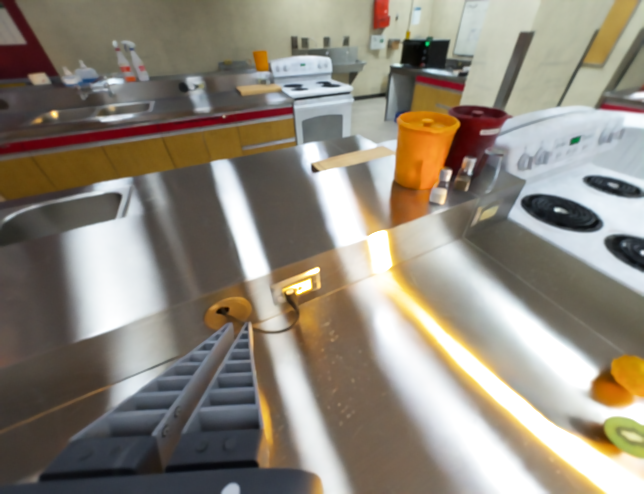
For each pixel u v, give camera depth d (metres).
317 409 0.445
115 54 3.981
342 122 2.980
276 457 0.396
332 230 0.601
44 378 0.406
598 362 0.501
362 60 5.758
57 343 0.393
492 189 0.741
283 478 0.084
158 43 4.128
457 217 0.715
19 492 0.081
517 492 0.363
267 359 0.513
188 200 0.991
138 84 2.323
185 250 0.553
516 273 0.681
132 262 0.527
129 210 0.941
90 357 0.423
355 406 0.448
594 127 0.973
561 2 2.363
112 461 0.096
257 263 0.520
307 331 0.559
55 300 0.455
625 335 0.543
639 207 0.916
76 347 0.401
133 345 0.450
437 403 0.450
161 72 4.342
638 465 0.384
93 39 3.794
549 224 0.836
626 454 0.394
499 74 2.720
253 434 0.105
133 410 0.127
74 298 0.458
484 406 0.446
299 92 2.589
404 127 0.663
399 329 0.560
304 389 0.470
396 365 0.501
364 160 1.161
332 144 1.441
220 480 0.083
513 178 0.792
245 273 0.500
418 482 0.373
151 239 0.584
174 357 0.515
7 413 0.412
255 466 0.096
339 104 2.832
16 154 1.802
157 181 1.117
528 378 0.480
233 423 0.119
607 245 0.753
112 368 0.458
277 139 2.569
